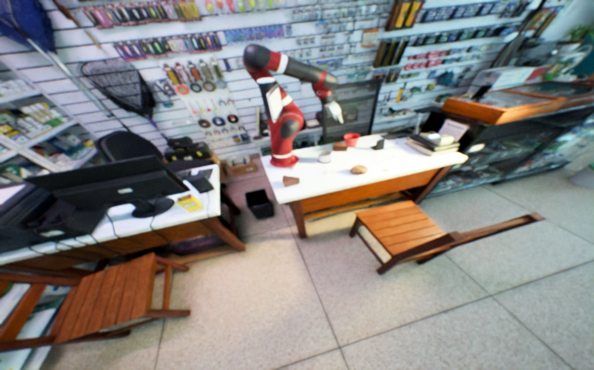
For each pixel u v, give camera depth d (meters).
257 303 1.190
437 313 1.061
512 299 1.080
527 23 1.982
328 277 1.276
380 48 1.892
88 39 1.365
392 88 2.339
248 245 1.540
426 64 2.166
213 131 2.178
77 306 0.904
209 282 1.326
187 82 1.722
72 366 1.027
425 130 1.360
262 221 1.734
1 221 0.734
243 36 1.549
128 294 0.926
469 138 1.105
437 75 2.352
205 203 1.020
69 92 1.578
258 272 1.350
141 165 0.786
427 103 2.683
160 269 1.269
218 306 1.197
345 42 1.799
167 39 1.446
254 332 1.071
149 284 0.964
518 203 1.621
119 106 1.680
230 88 1.869
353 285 1.221
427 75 2.316
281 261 1.401
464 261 1.276
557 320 0.989
